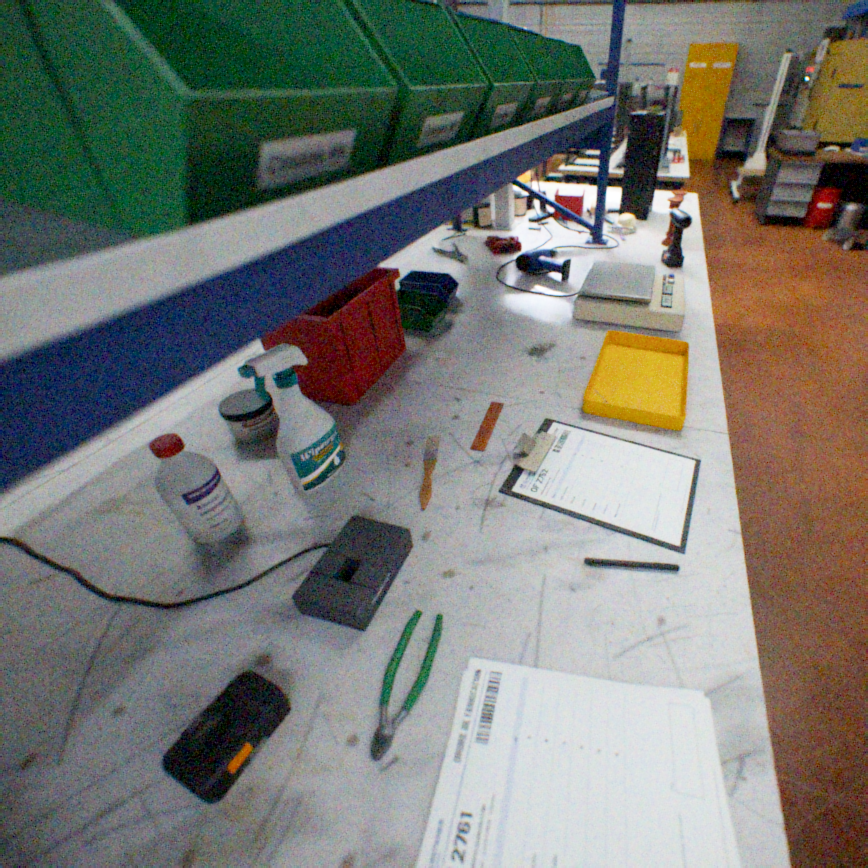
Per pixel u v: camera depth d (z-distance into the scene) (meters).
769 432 2.269
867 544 1.737
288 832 0.450
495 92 0.594
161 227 0.268
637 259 1.829
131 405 0.227
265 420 0.896
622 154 4.198
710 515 0.772
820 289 3.816
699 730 0.516
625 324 1.322
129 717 0.527
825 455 2.139
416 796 0.471
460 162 0.515
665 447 0.911
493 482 0.825
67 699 0.542
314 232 0.314
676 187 3.454
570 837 0.445
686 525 0.750
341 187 0.328
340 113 0.329
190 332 0.246
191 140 0.235
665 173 3.418
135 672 0.564
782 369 2.761
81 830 0.453
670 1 8.714
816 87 6.771
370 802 0.467
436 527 0.742
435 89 0.439
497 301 1.471
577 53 1.243
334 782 0.479
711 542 0.728
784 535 1.762
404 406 1.006
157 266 0.217
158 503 0.774
